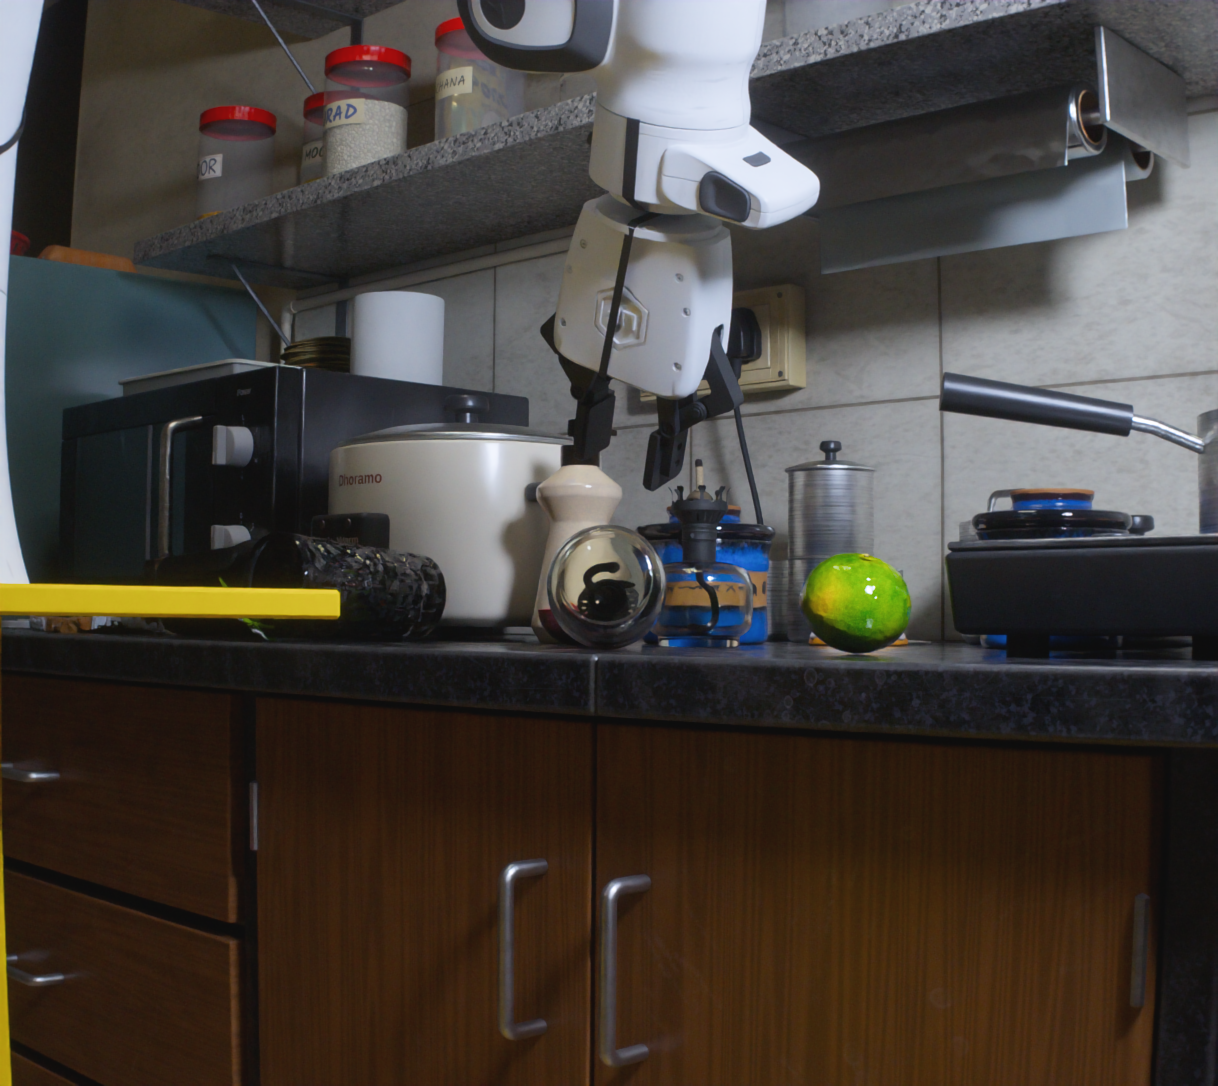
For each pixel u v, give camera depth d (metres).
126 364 2.028
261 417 1.541
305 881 1.143
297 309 2.126
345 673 1.074
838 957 0.816
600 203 0.937
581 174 1.567
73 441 1.818
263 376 1.541
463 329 1.903
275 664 1.132
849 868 0.813
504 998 0.943
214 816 1.229
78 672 1.343
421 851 1.052
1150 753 0.701
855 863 0.811
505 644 1.200
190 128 2.390
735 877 0.866
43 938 1.439
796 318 1.537
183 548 1.635
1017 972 0.741
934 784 0.780
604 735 0.939
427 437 1.337
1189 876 0.692
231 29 2.324
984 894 0.757
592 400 1.013
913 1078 0.779
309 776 1.142
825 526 1.351
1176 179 1.274
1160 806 0.704
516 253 1.820
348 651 1.072
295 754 1.154
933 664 0.756
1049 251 1.361
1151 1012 0.701
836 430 1.519
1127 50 1.133
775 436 1.571
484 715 1.012
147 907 1.905
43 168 3.779
